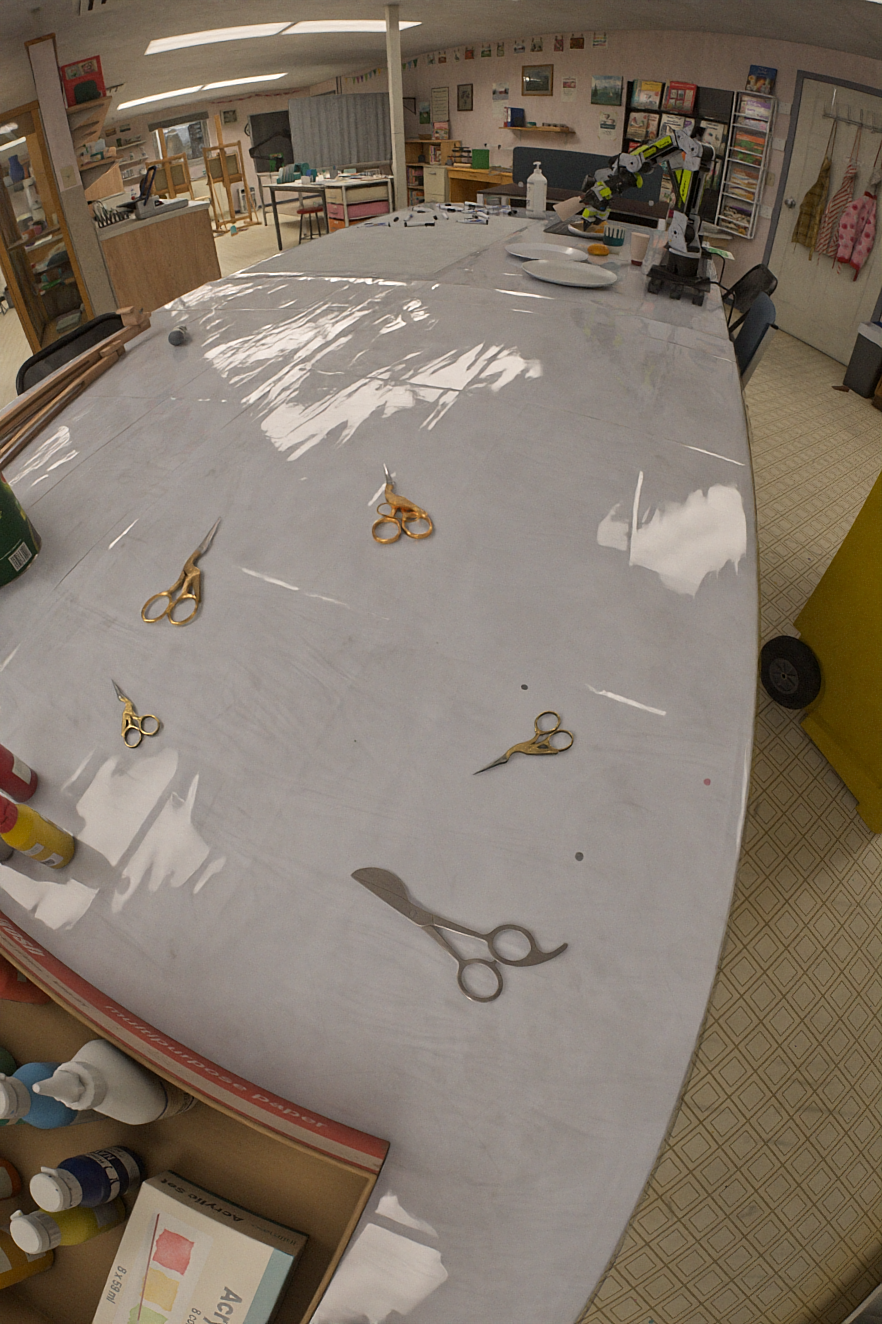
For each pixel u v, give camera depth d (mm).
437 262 1357
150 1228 175
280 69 4296
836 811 1077
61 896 353
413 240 1591
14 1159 207
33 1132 226
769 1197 561
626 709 452
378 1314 170
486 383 821
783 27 1383
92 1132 237
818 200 2296
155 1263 159
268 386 847
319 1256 197
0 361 3537
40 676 489
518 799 407
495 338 949
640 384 832
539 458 682
